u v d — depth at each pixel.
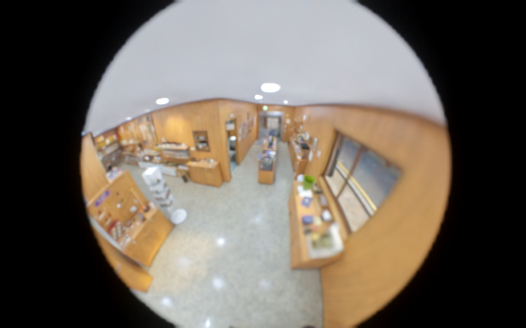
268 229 2.264
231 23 0.144
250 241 1.980
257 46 0.284
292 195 2.529
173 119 2.655
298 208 1.828
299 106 5.252
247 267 1.493
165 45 0.144
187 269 1.210
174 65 0.307
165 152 3.095
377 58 0.155
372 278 0.423
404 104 0.349
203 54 0.293
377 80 0.297
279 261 1.623
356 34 0.108
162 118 2.648
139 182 2.925
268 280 1.298
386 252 0.445
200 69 0.452
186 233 1.873
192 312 0.525
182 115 2.579
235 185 3.556
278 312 0.777
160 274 0.891
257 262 1.595
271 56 0.369
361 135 1.102
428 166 0.258
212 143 2.970
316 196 2.059
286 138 7.874
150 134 3.015
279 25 0.160
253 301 0.948
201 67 0.427
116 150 3.288
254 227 2.291
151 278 0.703
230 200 2.966
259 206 2.859
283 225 2.366
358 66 0.266
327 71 0.434
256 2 0.078
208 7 0.069
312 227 1.432
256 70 0.576
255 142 7.543
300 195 2.119
